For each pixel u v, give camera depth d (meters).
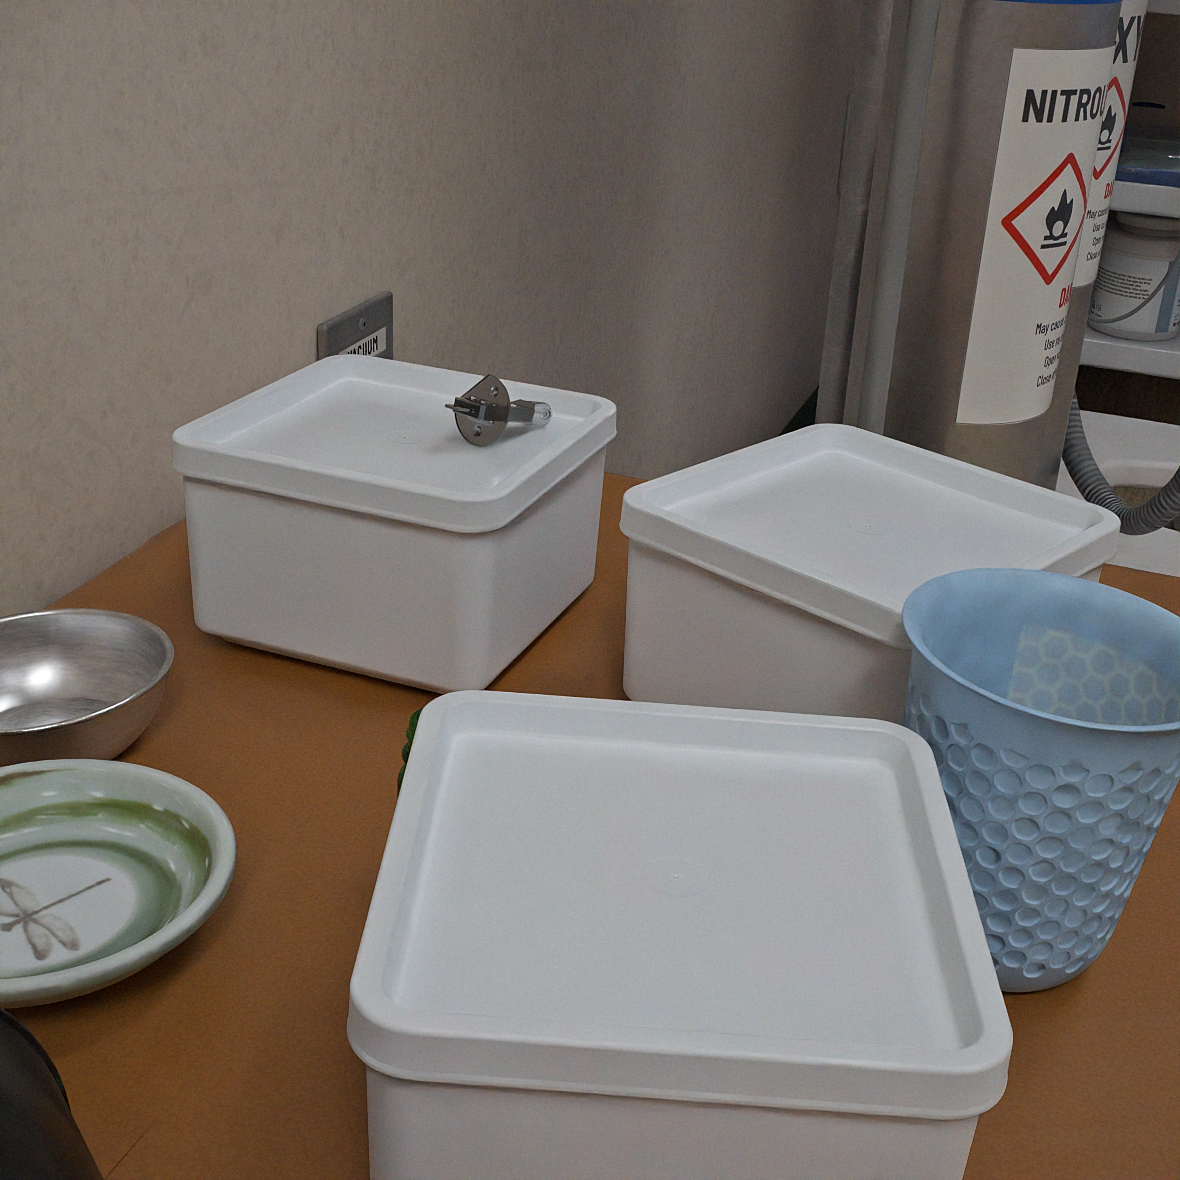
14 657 0.513
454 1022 0.275
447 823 0.341
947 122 0.791
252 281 0.713
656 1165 0.289
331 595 0.514
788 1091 0.275
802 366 1.894
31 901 0.403
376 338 0.823
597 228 1.126
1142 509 1.121
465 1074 0.276
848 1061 0.273
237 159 0.683
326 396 0.585
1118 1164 0.358
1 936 0.391
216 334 0.694
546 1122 0.285
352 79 0.762
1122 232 1.984
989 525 0.508
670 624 0.494
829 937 0.314
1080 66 0.777
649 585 0.495
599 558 0.630
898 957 0.311
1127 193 1.876
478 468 0.525
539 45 0.966
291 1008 0.384
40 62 0.556
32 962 0.382
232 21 0.659
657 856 0.334
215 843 0.406
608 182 1.129
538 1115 0.284
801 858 0.337
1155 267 1.970
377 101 0.789
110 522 0.647
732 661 0.480
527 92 0.962
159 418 0.665
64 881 0.411
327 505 0.497
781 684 0.469
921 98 0.757
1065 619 0.417
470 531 0.483
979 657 0.421
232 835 0.407
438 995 0.293
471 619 0.500
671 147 1.251
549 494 0.529
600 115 1.088
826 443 0.563
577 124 1.051
